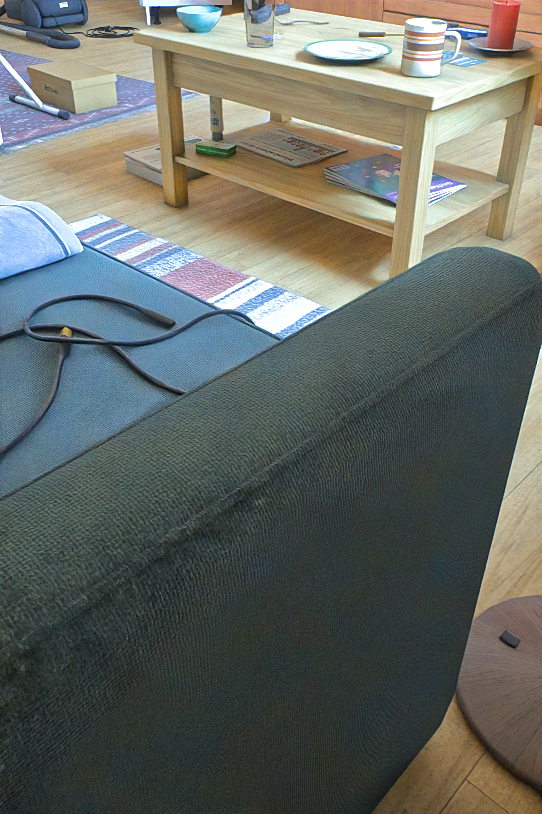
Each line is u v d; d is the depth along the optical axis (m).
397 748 0.672
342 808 0.612
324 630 0.434
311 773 0.519
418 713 0.679
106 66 3.547
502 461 0.560
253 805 0.467
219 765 0.411
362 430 0.384
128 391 0.665
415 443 0.420
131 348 0.720
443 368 0.429
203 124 2.804
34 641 0.269
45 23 4.139
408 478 0.428
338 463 0.371
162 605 0.305
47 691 0.272
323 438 0.364
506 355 0.477
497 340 0.464
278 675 0.416
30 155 2.505
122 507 0.308
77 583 0.285
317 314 1.636
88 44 3.946
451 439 0.455
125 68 3.518
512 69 1.590
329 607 0.423
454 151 2.566
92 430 0.616
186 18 1.850
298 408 0.367
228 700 0.383
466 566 0.599
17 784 0.273
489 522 0.600
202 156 2.054
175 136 2.037
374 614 0.482
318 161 2.026
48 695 0.273
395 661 0.558
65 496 0.312
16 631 0.269
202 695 0.357
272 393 0.373
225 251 1.913
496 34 1.682
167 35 1.862
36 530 0.297
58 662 0.276
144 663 0.307
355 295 1.726
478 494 0.548
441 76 1.536
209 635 0.336
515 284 0.484
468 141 2.656
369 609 0.472
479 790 0.815
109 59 3.667
